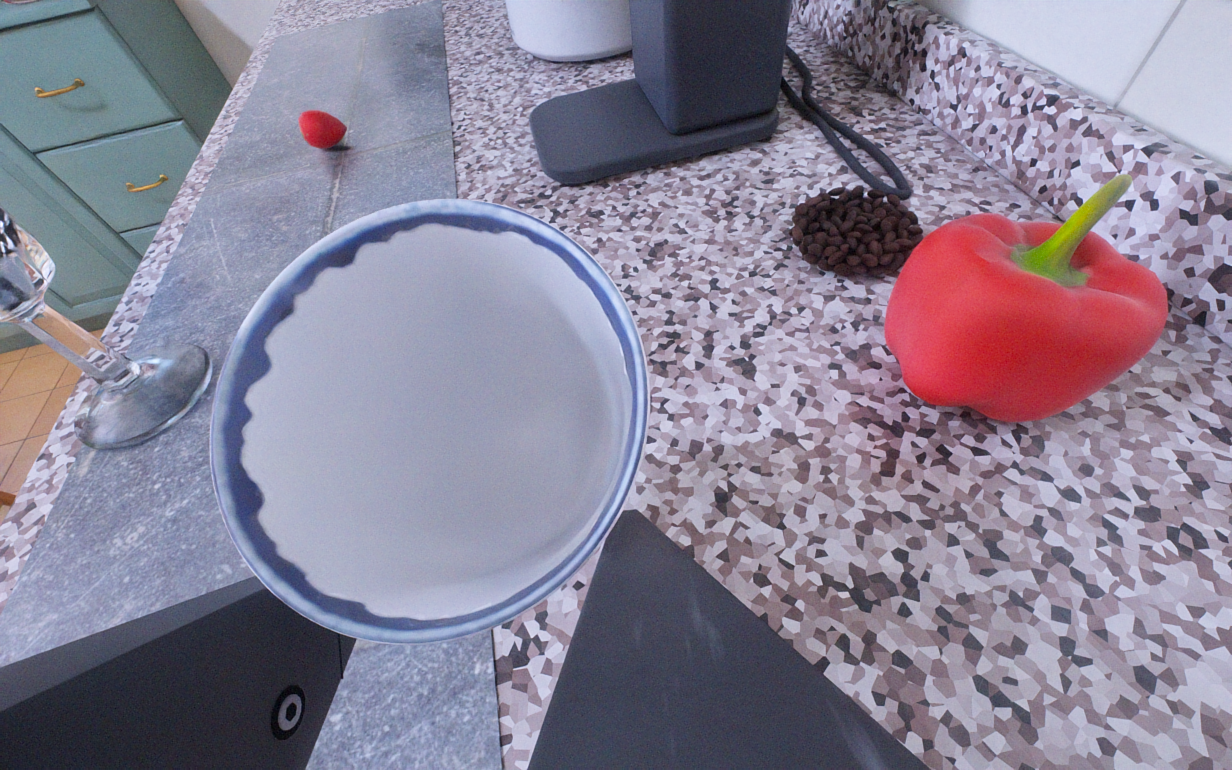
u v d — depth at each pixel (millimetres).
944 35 331
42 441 1541
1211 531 185
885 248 273
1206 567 179
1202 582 176
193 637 74
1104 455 206
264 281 346
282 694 89
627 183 363
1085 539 189
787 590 191
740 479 220
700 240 317
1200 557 181
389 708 184
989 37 321
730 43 319
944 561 190
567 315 124
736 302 282
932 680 169
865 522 203
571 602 199
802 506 210
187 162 1439
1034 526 194
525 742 173
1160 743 153
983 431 219
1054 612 176
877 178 322
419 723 180
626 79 462
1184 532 186
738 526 208
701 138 357
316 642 99
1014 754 156
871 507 206
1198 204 225
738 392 246
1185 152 233
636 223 335
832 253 276
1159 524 189
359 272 107
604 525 82
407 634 81
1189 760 150
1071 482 202
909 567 191
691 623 52
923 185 321
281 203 405
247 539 88
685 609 55
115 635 73
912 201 313
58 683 58
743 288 287
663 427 240
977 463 211
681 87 333
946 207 306
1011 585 183
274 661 88
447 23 610
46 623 219
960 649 173
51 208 1458
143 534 240
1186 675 162
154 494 253
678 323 278
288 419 106
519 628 195
